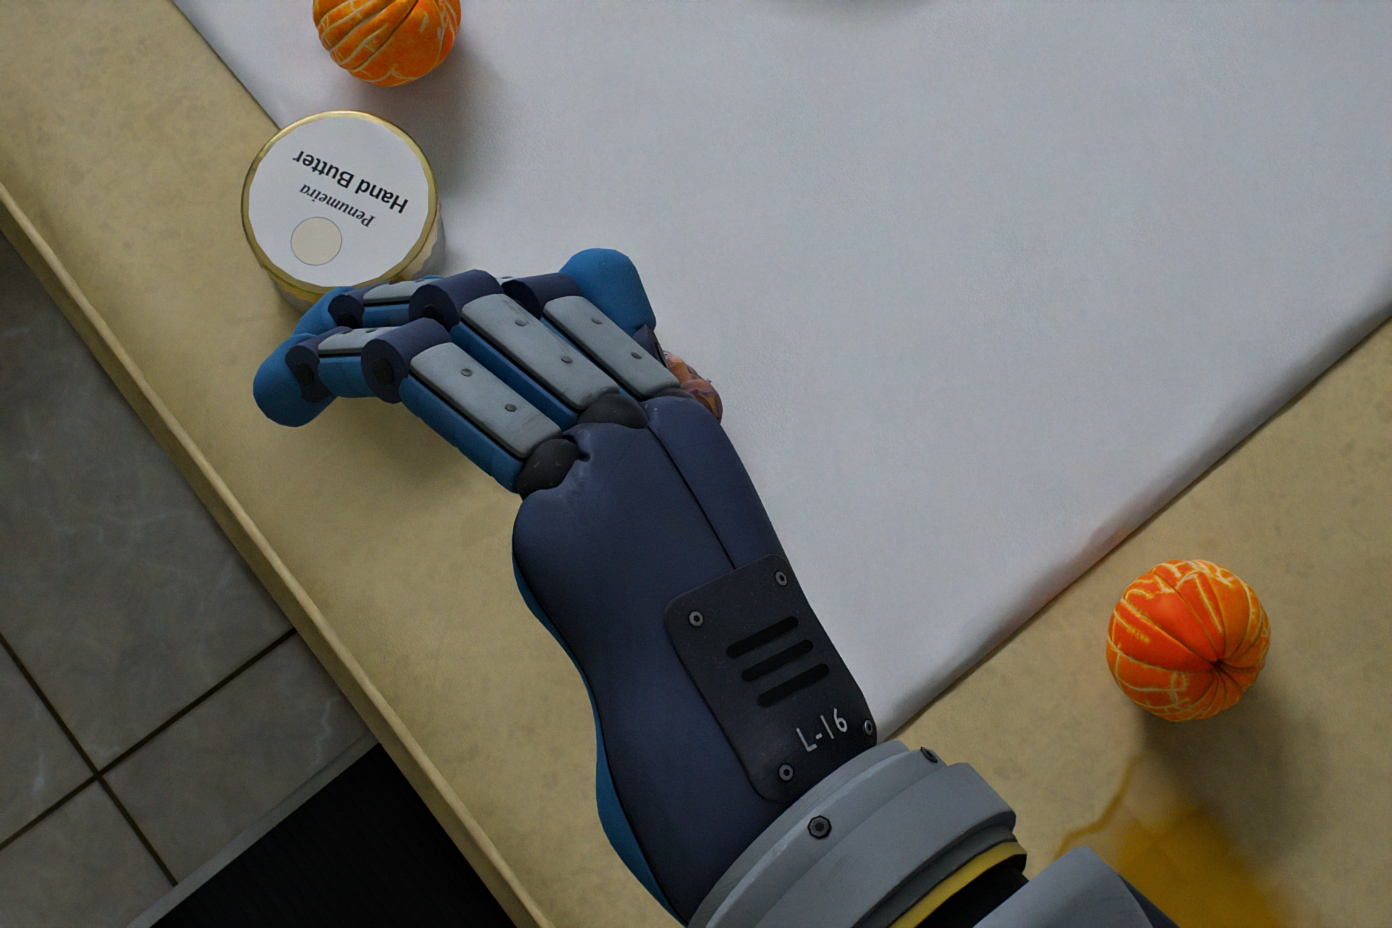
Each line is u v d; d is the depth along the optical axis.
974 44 1.063
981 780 0.498
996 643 0.998
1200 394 1.023
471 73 1.062
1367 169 1.048
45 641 1.705
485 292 0.533
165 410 1.034
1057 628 1.001
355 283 0.985
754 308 1.034
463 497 1.017
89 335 1.054
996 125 1.054
